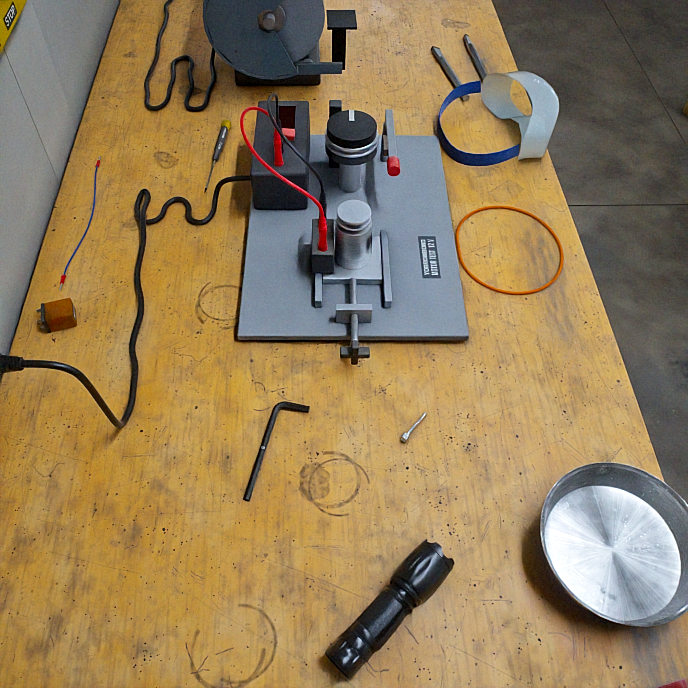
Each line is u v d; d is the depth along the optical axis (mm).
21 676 537
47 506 625
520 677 545
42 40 843
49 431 672
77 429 674
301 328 735
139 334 746
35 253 817
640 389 1801
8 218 743
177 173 908
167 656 550
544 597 584
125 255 816
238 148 941
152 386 706
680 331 1922
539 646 560
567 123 2500
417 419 688
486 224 860
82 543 605
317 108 1001
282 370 721
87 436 669
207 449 664
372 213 845
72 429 674
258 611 573
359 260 763
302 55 911
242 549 605
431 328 738
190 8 1174
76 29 972
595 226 2172
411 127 977
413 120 988
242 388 707
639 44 2857
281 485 643
